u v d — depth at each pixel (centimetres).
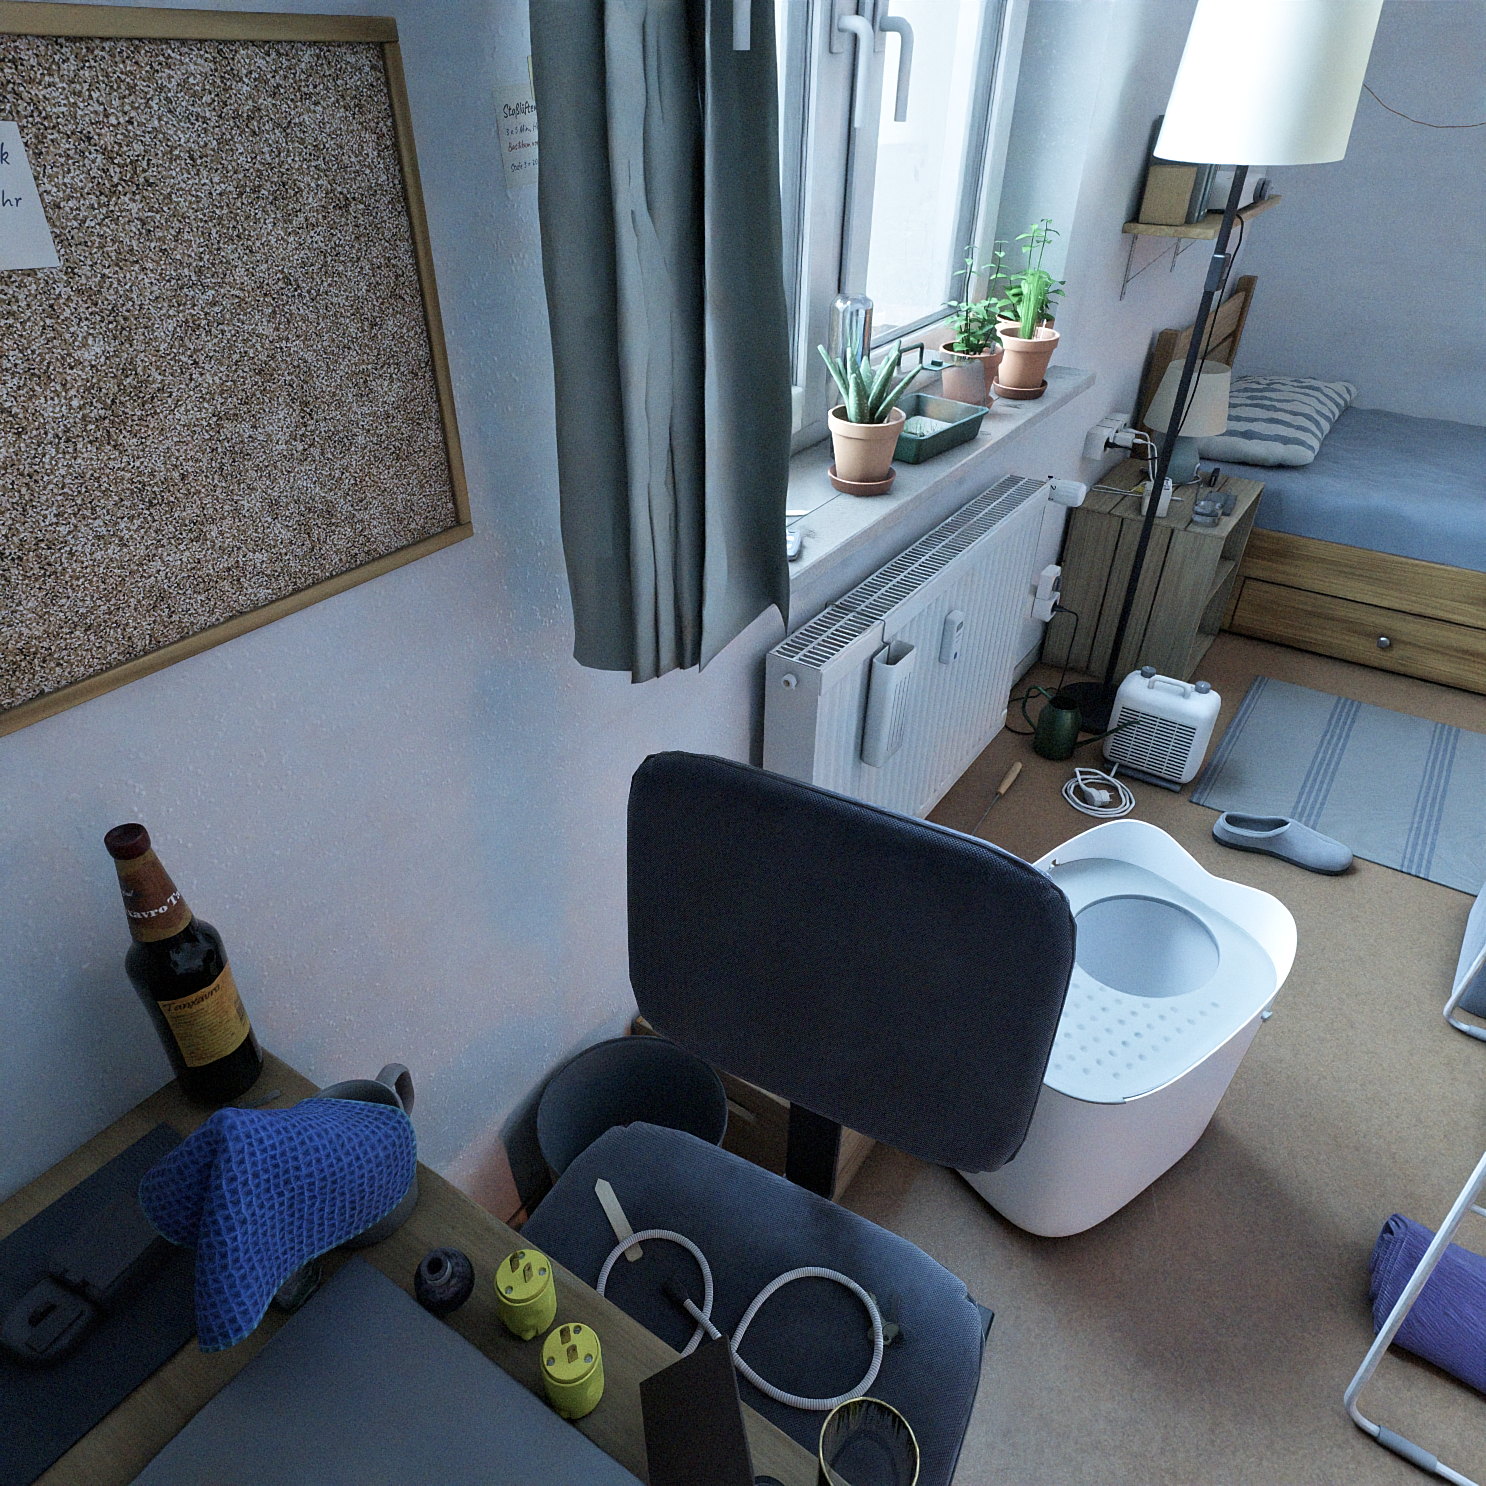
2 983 78.8
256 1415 67.6
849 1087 98.6
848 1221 107.1
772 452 107.4
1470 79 305.9
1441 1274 146.5
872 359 190.3
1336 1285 153.8
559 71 74.3
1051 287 220.2
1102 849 174.2
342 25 74.8
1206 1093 152.0
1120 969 184.5
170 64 67.3
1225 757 263.2
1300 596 302.1
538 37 73.3
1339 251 339.5
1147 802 248.4
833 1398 92.7
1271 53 187.2
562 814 131.1
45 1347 71.2
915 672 185.2
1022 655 292.2
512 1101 143.8
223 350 75.5
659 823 95.3
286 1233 70.2
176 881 88.0
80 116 64.2
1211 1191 165.4
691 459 95.0
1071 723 256.5
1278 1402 140.9
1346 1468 135.0
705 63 76.7
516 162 92.9
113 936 84.9
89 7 62.5
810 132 153.6
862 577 184.0
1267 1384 142.7
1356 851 233.4
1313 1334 148.1
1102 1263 155.6
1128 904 177.9
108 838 75.8
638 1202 108.3
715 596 103.0
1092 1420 138.5
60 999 83.0
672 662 105.4
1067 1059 142.8
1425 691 291.5
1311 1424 138.9
